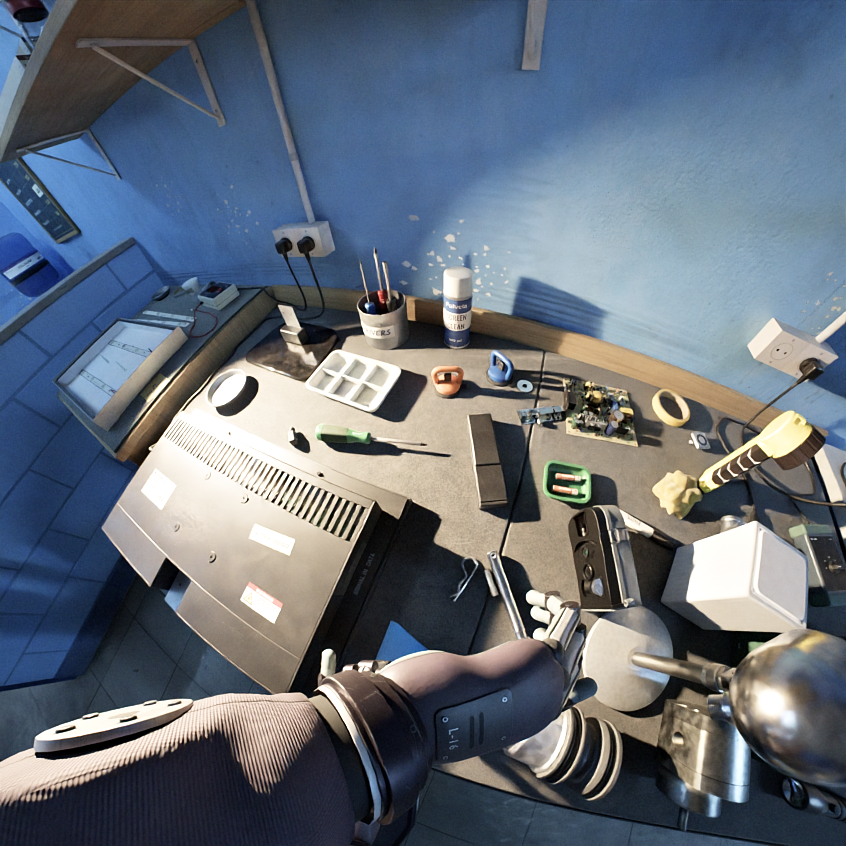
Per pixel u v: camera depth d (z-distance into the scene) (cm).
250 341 68.4
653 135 23.2
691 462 43.7
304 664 27.2
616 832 49.4
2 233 76.8
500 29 19.5
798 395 38.4
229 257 70.5
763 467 41.3
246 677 85.4
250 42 24.3
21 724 58.1
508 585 35.1
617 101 21.9
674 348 47.7
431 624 34.2
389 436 50.1
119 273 73.3
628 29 15.6
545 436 48.6
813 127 13.9
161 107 33.7
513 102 26.6
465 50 22.5
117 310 77.7
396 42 23.1
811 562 28.2
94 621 83.2
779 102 14.1
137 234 70.3
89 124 36.1
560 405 52.0
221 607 29.4
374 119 33.4
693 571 28.7
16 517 55.2
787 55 11.1
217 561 32.7
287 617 29.2
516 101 26.4
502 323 59.5
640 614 30.9
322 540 34.5
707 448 44.2
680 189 26.8
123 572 98.8
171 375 55.6
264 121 35.7
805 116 13.6
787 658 9.5
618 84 20.3
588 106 23.8
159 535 34.4
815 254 22.2
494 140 32.0
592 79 21.0
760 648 11.7
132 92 30.9
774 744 7.5
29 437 57.5
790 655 9.6
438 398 54.0
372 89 29.3
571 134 27.6
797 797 13.7
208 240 66.2
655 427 48.3
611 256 40.2
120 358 62.5
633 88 20.0
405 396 54.6
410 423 51.3
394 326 57.3
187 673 83.5
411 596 36.3
